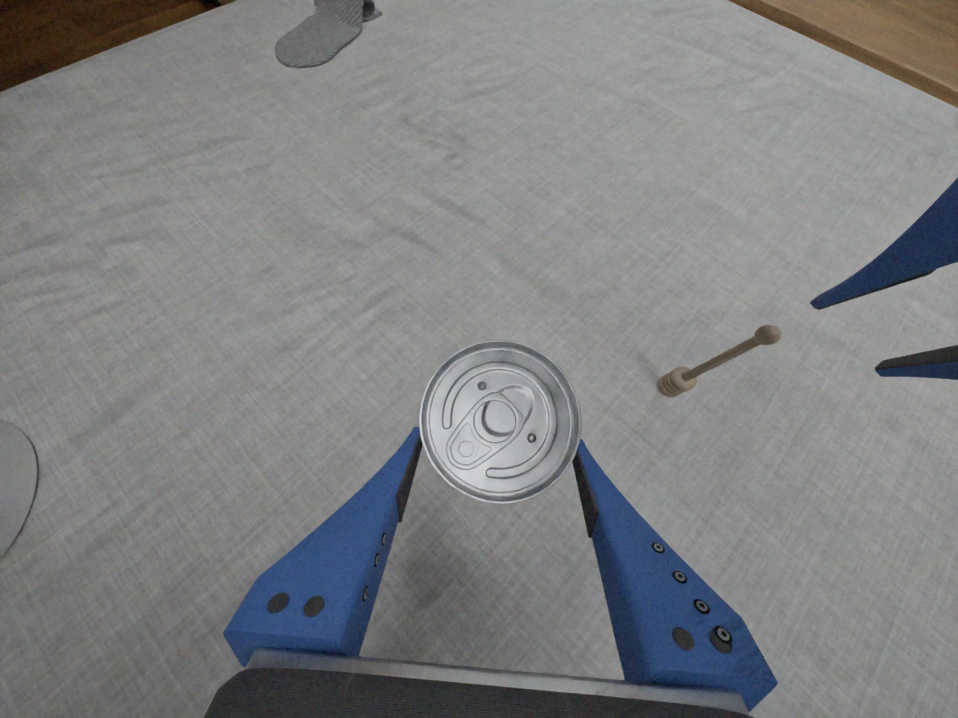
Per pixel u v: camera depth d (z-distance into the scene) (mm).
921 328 328
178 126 392
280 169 373
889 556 251
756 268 347
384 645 219
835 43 559
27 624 216
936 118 457
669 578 91
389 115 413
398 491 116
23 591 222
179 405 272
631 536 103
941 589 244
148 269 318
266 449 262
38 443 257
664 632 79
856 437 284
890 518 261
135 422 266
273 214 349
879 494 267
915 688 221
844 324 326
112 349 287
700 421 284
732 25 525
